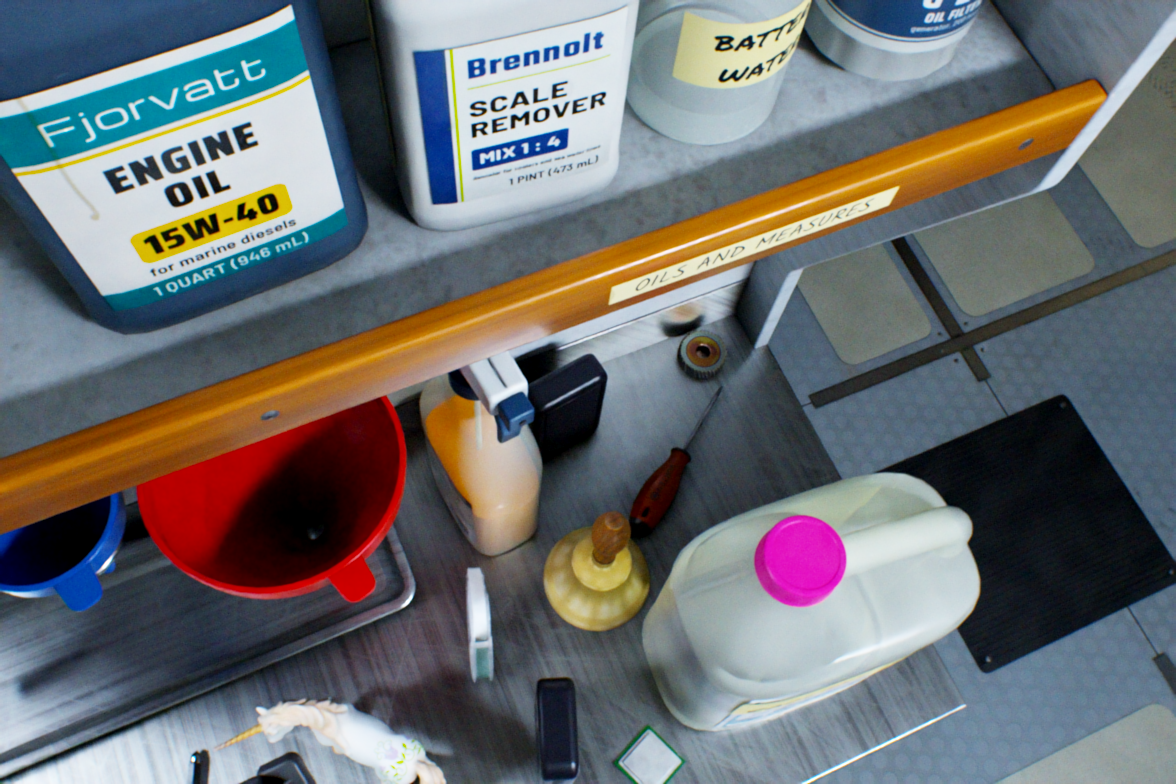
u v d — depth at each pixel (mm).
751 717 735
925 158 434
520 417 575
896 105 471
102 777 758
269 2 294
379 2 318
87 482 376
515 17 329
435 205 409
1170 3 410
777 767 789
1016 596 1833
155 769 762
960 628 1805
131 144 313
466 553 838
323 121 349
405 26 322
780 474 881
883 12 431
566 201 433
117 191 327
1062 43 468
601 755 784
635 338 893
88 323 406
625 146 453
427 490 857
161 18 280
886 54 451
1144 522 1902
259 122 330
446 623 816
